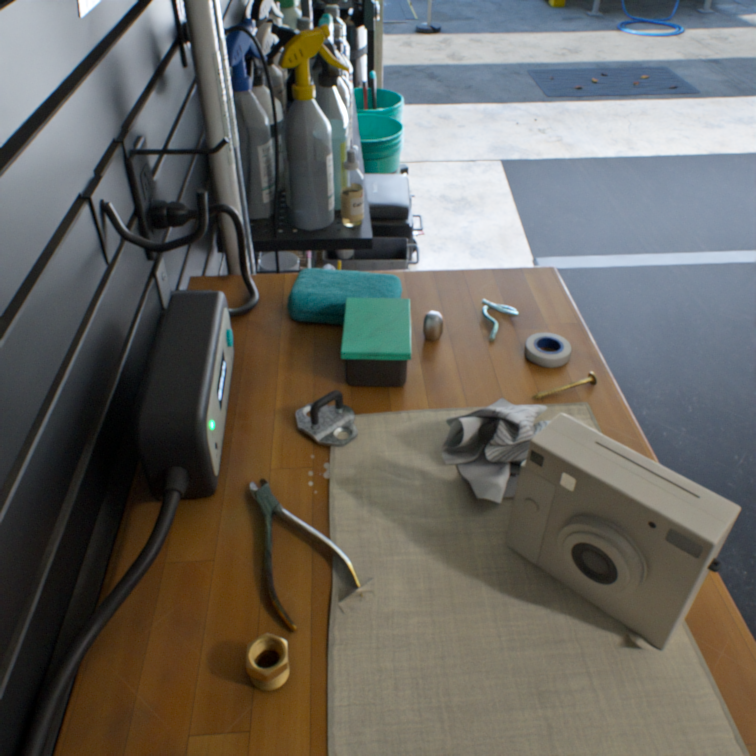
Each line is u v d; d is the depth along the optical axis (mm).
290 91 1310
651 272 2729
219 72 745
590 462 457
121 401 647
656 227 3028
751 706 455
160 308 802
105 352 608
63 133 535
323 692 459
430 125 4024
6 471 424
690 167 3542
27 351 457
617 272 2729
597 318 2477
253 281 862
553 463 468
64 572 505
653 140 3845
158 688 461
